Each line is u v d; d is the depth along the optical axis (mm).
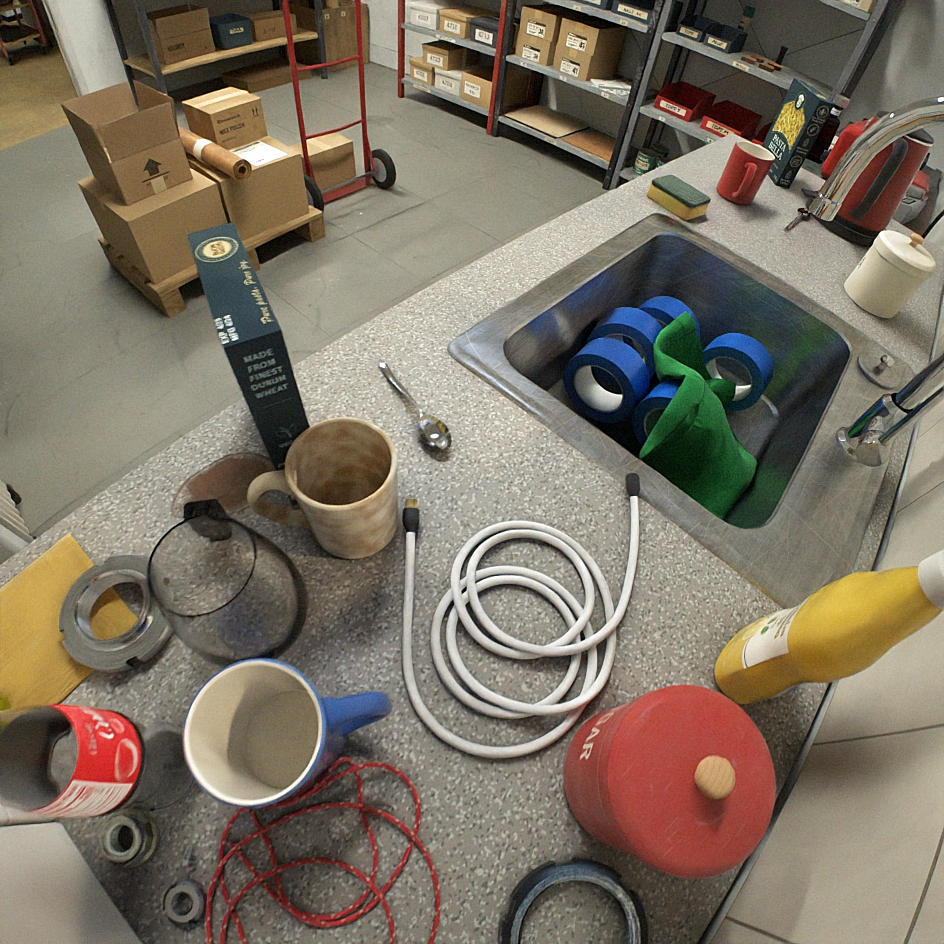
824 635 265
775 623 338
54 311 1750
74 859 245
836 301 709
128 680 331
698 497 647
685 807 231
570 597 397
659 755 245
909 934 165
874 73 1754
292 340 1764
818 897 230
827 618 268
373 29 3407
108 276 1886
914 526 433
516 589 405
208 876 272
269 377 299
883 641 240
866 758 284
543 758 336
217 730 276
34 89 3156
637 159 2479
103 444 1448
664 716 258
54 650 332
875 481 506
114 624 349
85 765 195
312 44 3268
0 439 1413
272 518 376
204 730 259
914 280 637
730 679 354
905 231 933
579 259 666
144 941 244
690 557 436
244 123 1759
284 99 3053
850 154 363
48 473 1370
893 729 280
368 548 389
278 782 304
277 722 325
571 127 2789
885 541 489
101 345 1672
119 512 402
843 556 449
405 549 414
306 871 282
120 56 2672
